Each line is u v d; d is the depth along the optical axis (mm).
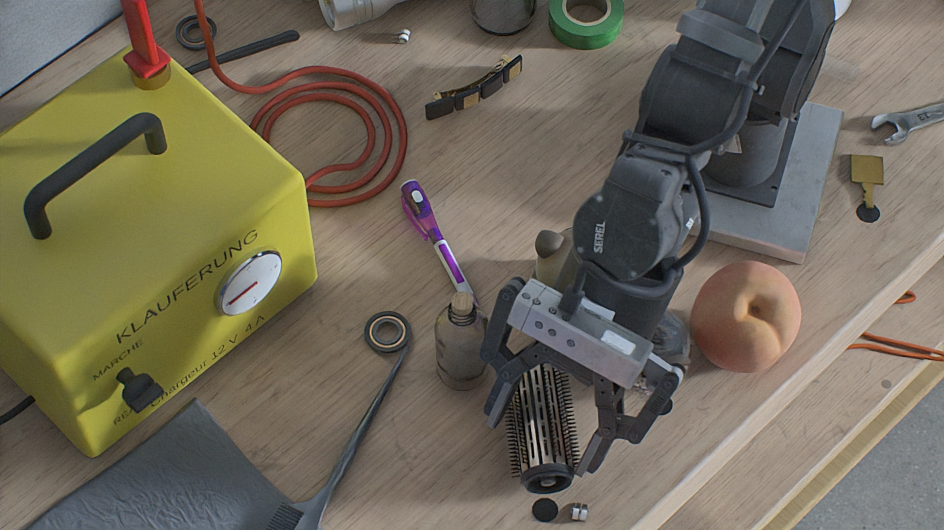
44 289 1167
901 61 1457
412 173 1398
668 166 1082
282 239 1249
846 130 1420
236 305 1248
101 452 1256
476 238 1366
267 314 1306
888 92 1440
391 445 1273
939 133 1419
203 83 1444
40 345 1146
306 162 1403
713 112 1090
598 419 1205
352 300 1337
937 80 1447
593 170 1400
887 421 2181
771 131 1309
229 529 1238
